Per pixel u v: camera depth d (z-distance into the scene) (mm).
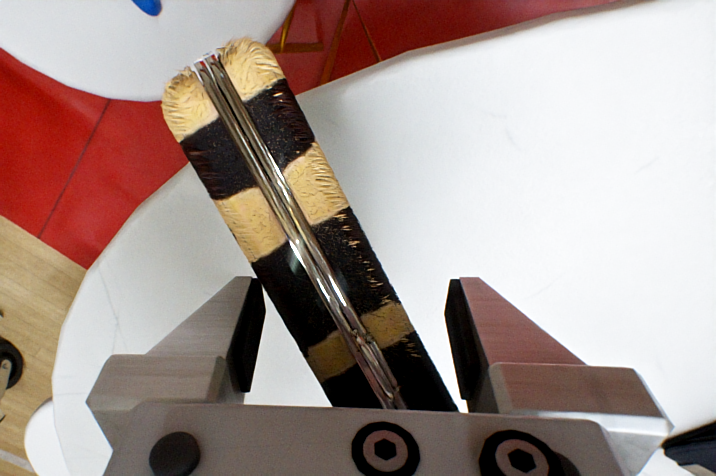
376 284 93
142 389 83
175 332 98
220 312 103
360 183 212
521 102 186
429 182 208
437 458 60
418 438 62
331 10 809
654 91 180
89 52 449
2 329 1359
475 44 179
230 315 102
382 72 187
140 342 287
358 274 93
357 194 215
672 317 232
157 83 457
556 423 63
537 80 181
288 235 89
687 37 172
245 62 85
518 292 234
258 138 86
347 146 203
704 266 216
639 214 206
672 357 245
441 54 181
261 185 87
